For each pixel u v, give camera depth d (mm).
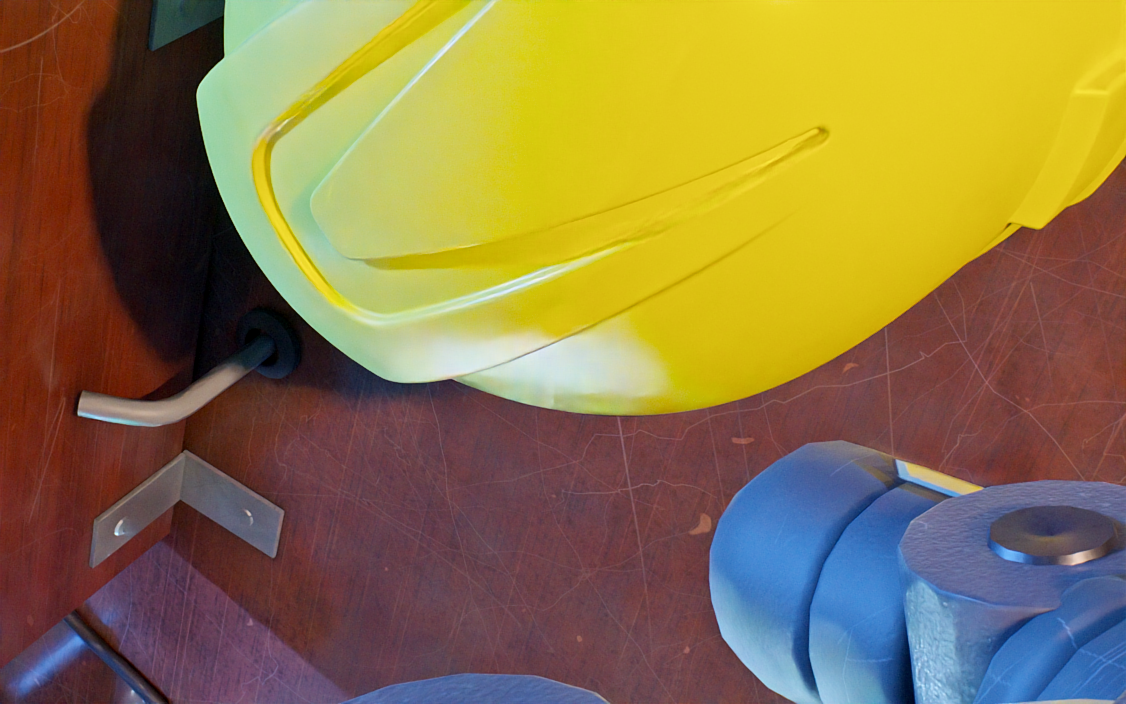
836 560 122
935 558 114
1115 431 536
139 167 629
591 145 385
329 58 407
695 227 391
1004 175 421
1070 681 101
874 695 118
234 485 746
